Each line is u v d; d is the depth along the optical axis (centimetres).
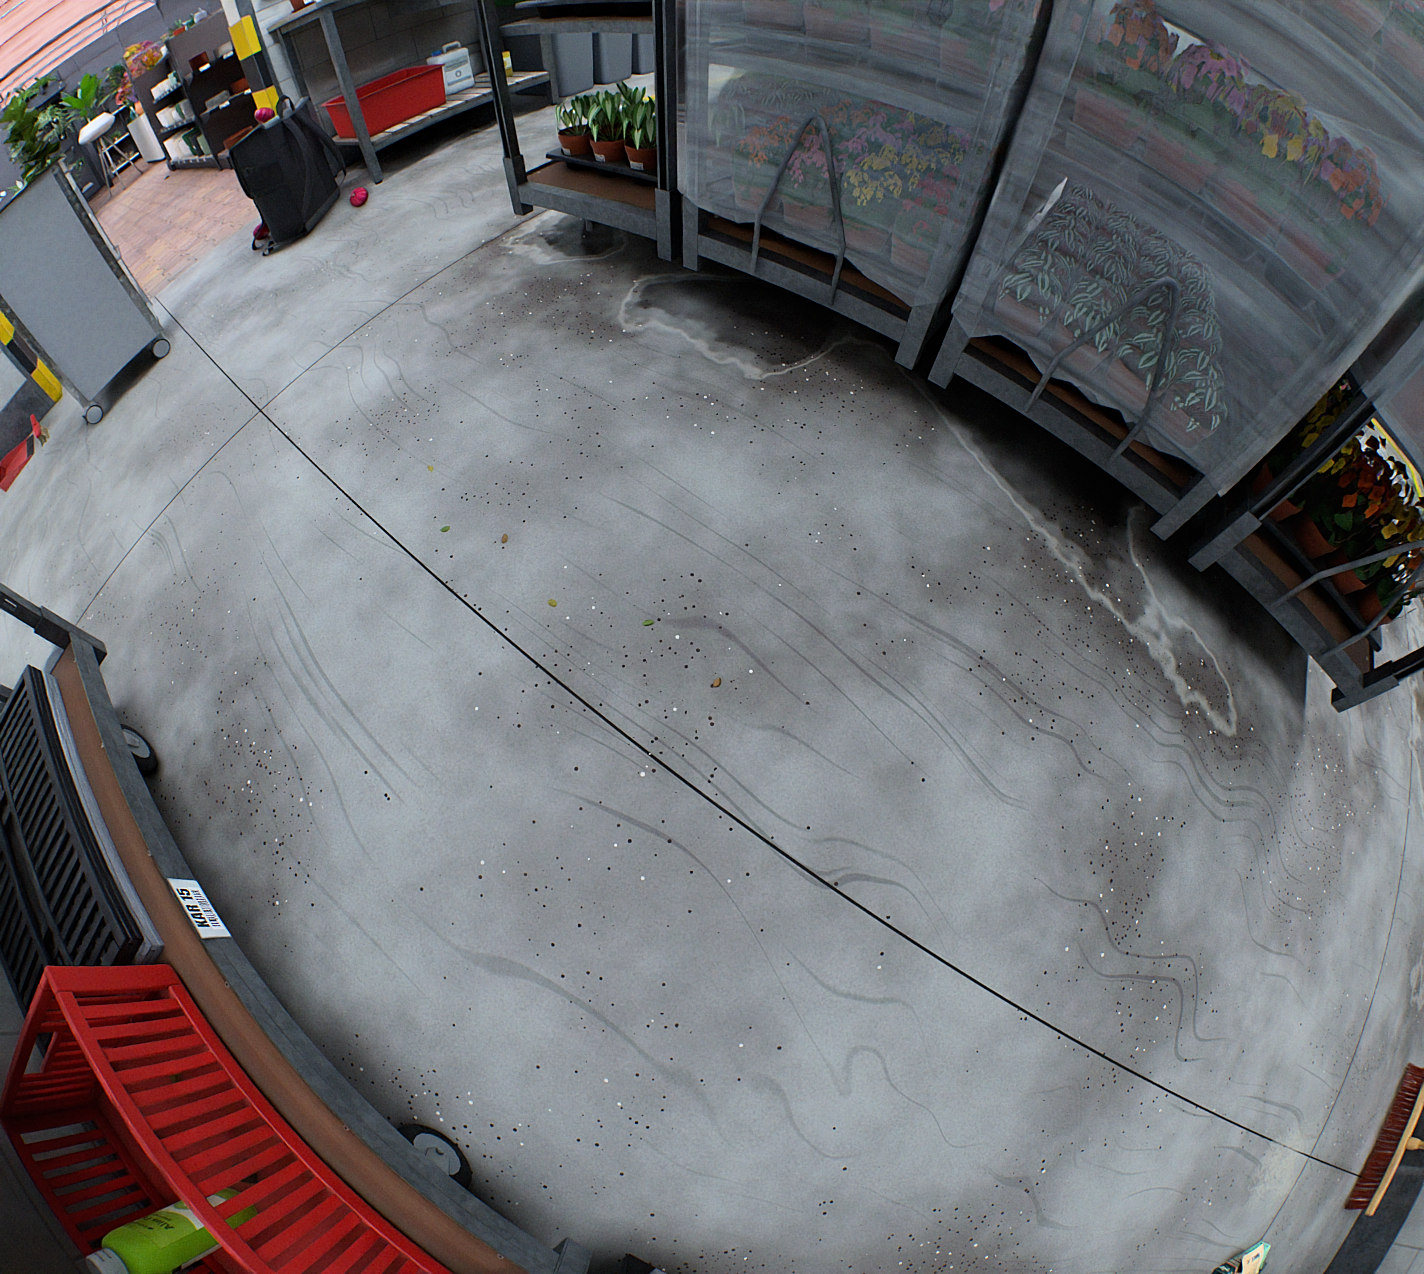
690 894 71.3
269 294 135.3
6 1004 31.3
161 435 110.1
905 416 106.5
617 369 110.7
